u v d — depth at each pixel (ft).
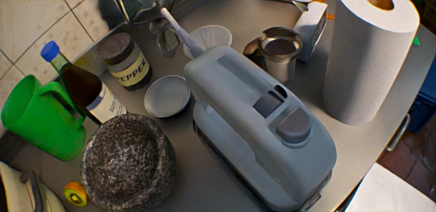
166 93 1.729
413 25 0.686
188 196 1.344
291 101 0.676
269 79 0.724
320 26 1.613
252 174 0.871
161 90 1.730
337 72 1.112
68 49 1.755
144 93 1.804
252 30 1.894
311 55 1.649
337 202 1.131
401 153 3.395
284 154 0.630
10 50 1.368
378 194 1.378
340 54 1.014
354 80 1.025
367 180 1.456
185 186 1.379
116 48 1.563
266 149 0.659
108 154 1.372
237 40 1.870
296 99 0.682
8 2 1.134
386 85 0.975
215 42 1.719
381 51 0.798
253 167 0.878
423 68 1.361
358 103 1.131
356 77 1.001
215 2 2.199
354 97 1.112
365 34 0.791
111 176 1.340
